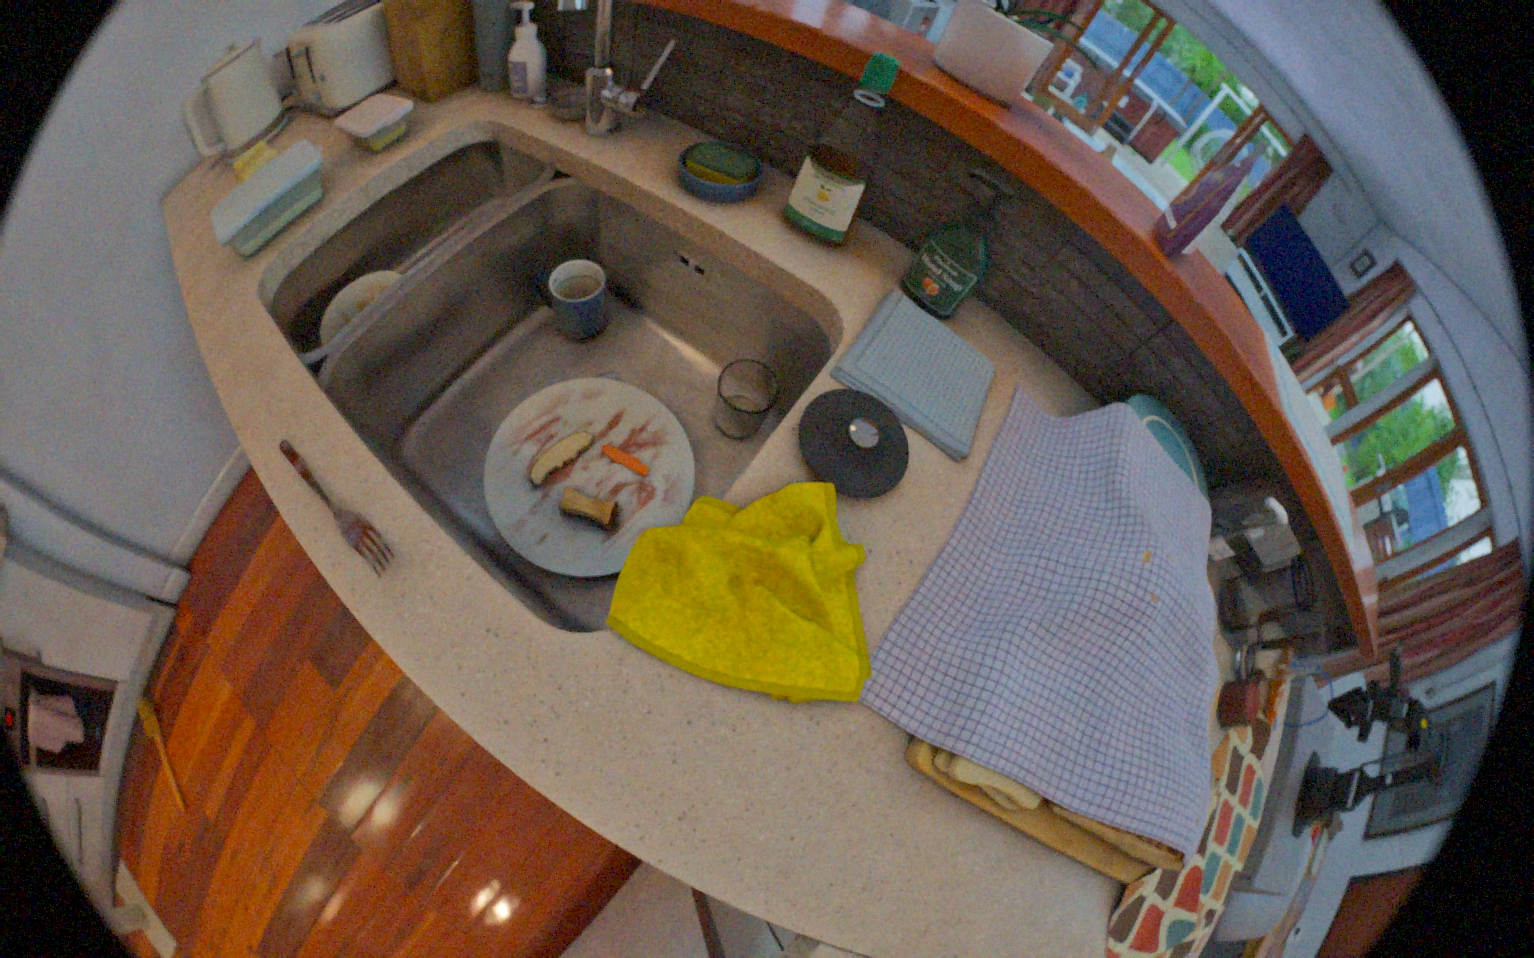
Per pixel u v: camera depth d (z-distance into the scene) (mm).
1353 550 305
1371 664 1002
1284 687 458
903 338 481
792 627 331
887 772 326
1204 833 318
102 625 392
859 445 392
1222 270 964
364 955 561
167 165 313
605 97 473
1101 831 290
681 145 550
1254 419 347
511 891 819
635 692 316
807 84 436
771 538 371
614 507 576
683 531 339
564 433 613
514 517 548
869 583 382
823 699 340
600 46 416
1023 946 266
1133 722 295
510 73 505
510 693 296
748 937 356
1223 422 406
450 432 589
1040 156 339
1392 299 1323
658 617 336
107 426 418
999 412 483
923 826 311
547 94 542
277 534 991
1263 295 3070
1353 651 340
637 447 627
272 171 341
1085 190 335
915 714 337
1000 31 290
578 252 657
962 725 307
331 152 451
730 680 328
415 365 521
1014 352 527
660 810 286
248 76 302
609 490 598
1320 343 2472
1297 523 380
